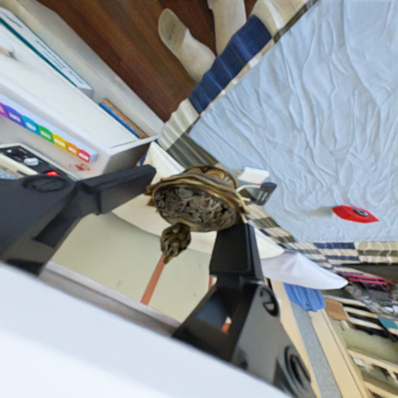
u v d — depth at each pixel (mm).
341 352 1309
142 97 565
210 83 150
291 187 250
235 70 134
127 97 457
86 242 409
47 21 334
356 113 139
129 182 52
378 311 972
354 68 114
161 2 353
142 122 476
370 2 89
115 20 397
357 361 1383
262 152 201
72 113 263
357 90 125
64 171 354
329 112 143
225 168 244
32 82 232
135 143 370
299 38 107
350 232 341
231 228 79
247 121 168
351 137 159
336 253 486
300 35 106
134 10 373
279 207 313
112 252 453
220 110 164
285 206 305
